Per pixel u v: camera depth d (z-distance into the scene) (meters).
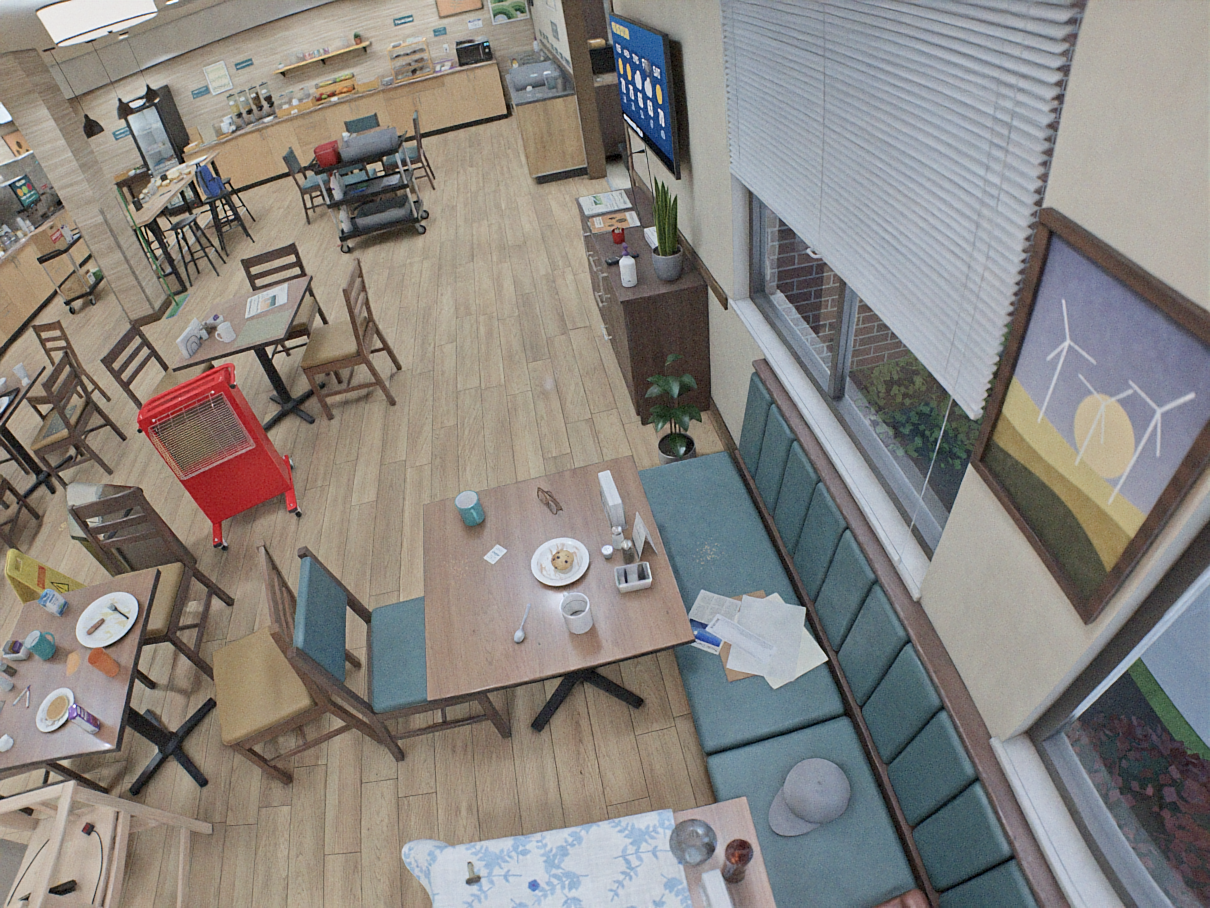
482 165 7.244
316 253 6.090
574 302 4.544
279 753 2.360
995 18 0.767
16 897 1.529
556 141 6.144
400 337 4.563
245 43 7.669
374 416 3.914
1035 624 1.058
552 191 6.234
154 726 2.268
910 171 1.154
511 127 8.361
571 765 2.218
